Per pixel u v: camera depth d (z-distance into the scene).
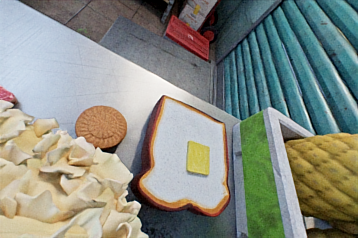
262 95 0.932
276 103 0.825
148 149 0.145
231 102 1.198
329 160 0.168
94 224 0.060
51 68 0.151
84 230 0.058
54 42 0.163
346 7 0.704
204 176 0.168
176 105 0.188
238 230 0.188
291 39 0.906
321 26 0.771
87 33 1.055
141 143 0.170
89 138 0.132
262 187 0.182
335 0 0.760
